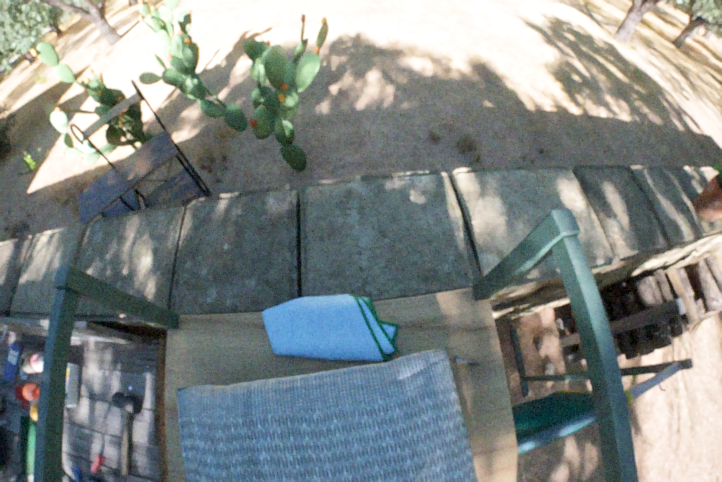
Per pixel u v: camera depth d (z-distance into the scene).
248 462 0.266
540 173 0.833
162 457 0.633
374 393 0.307
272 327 0.448
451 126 2.386
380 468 0.262
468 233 0.763
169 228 0.786
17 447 0.536
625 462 0.132
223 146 2.214
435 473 0.258
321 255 0.725
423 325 0.450
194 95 1.981
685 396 1.145
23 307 0.656
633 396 0.448
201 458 0.267
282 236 0.756
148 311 0.380
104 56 4.454
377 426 0.287
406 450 0.273
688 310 0.891
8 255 0.773
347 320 0.452
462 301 0.465
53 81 4.614
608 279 1.023
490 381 0.398
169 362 0.425
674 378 1.230
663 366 0.516
